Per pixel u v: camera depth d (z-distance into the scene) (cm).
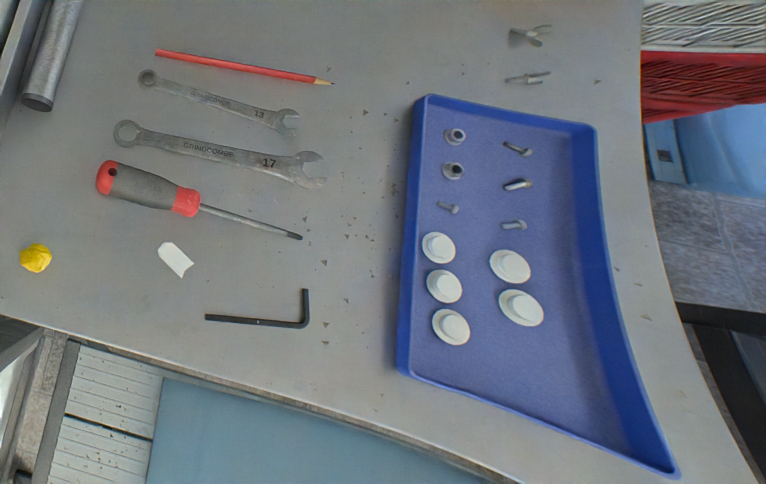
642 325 48.9
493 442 45.9
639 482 45.8
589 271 49.1
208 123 54.6
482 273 49.6
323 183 51.9
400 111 54.9
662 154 140.8
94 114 55.0
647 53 112.7
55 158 53.6
